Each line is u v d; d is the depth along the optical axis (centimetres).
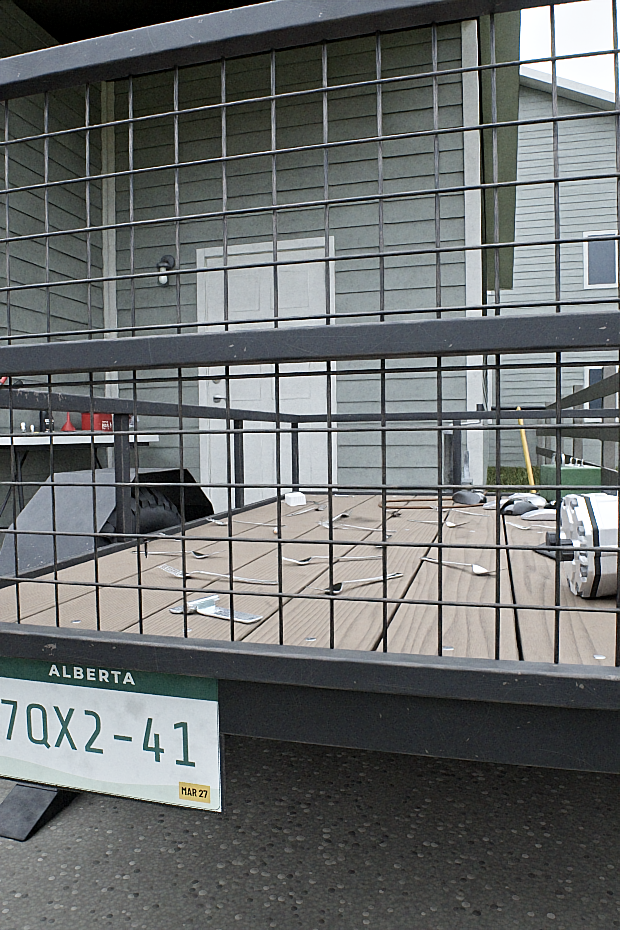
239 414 192.5
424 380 450.0
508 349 55.5
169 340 63.6
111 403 127.6
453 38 433.5
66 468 459.2
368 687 60.0
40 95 427.9
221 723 68.7
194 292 490.9
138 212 500.4
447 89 436.4
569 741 59.6
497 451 58.4
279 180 469.7
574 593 89.8
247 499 488.4
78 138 470.2
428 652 67.9
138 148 497.1
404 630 75.8
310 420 251.7
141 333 504.2
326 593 94.2
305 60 460.0
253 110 471.8
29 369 67.9
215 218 483.3
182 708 69.7
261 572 109.4
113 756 72.3
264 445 483.2
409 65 441.4
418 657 60.4
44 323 436.3
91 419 69.0
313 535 149.2
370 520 173.9
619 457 55.8
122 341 64.9
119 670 71.5
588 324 53.7
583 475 200.2
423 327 57.2
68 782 74.0
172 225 493.6
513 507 178.8
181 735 69.9
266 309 478.0
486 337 55.9
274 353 60.9
